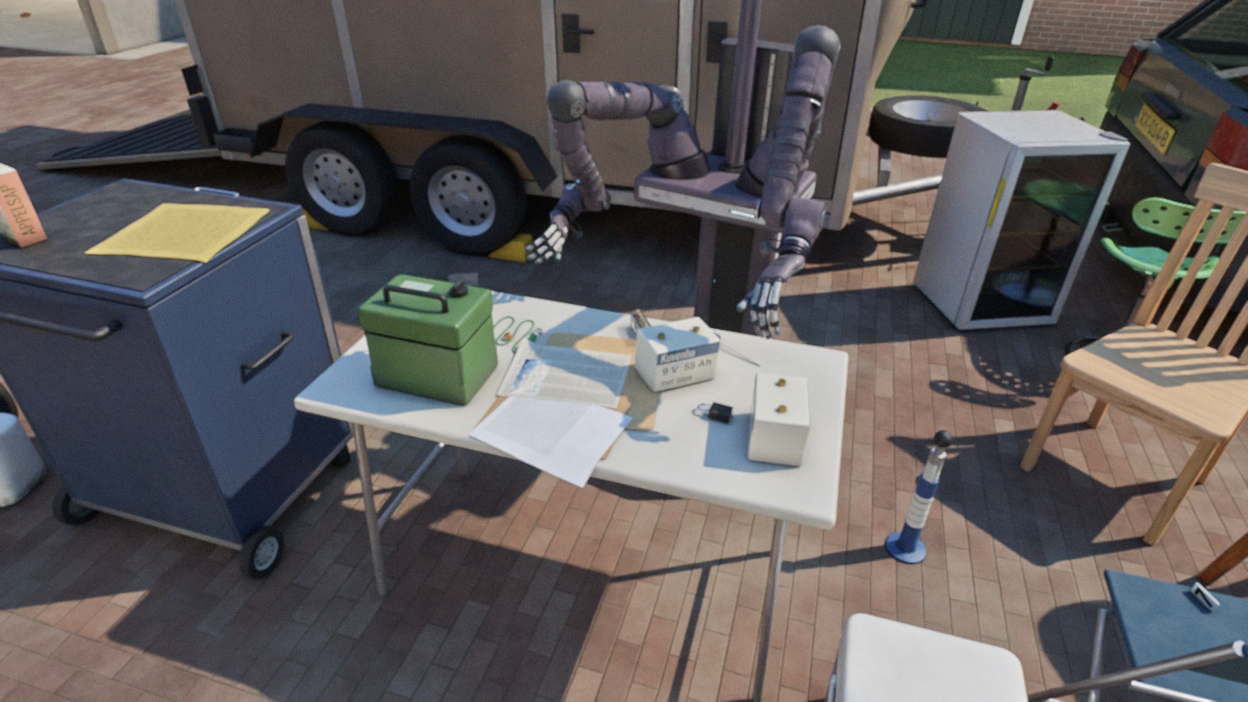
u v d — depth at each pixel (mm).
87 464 2050
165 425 1835
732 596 2088
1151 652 1459
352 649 1925
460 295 1603
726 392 1692
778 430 1441
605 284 3602
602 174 3553
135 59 7220
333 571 2132
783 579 2141
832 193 3526
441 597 2065
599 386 1689
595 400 1643
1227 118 2896
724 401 1664
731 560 2195
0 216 1735
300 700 1806
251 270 1890
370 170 3711
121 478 2038
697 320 1734
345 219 3936
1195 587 1573
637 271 3722
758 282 1465
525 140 3488
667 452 1517
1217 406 2118
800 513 1388
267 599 2048
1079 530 2323
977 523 2339
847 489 2455
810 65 1510
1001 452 2626
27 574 2102
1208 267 2773
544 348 1818
